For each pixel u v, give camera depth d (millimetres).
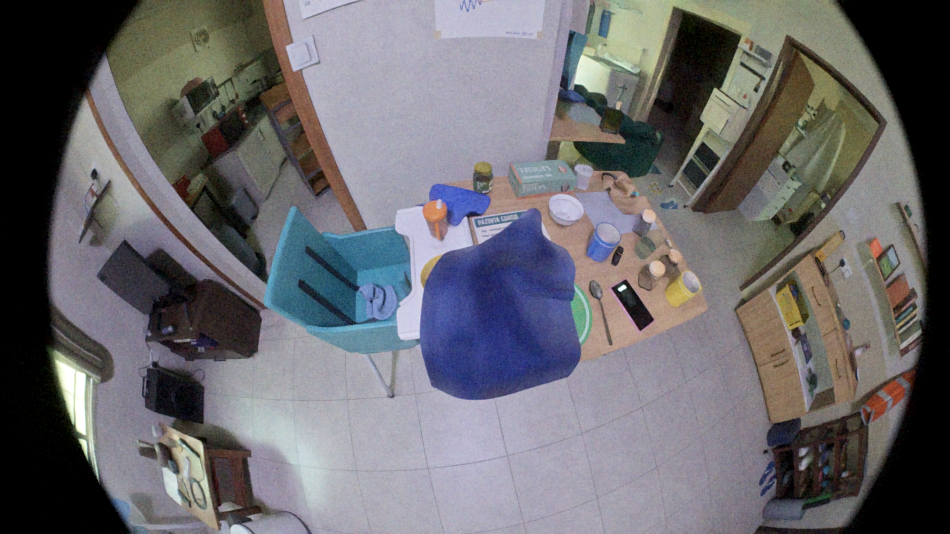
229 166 1432
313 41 365
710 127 1328
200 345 830
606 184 906
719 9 662
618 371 1246
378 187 871
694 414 1064
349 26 375
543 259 608
